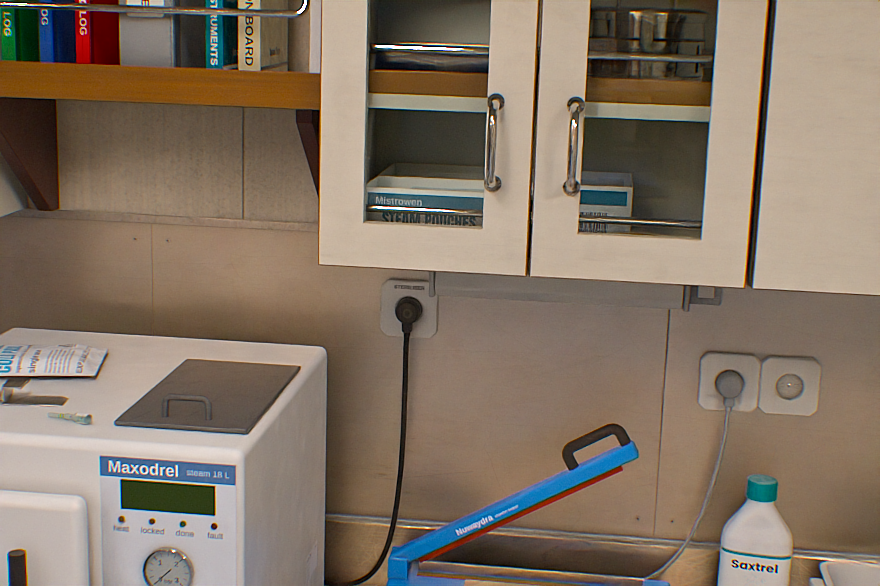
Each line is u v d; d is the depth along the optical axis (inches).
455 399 79.79
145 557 59.00
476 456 80.37
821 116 61.69
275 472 63.78
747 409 77.29
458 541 76.51
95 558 59.33
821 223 62.70
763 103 62.70
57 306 81.65
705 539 79.70
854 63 61.03
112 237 80.30
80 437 58.66
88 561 58.50
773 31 61.18
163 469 58.02
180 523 58.38
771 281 63.55
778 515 73.84
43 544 57.65
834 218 62.58
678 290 73.92
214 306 80.42
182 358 71.36
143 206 79.79
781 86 61.63
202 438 58.98
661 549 79.31
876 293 63.07
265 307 80.04
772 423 77.74
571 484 74.52
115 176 79.61
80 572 57.90
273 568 64.51
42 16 68.65
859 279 63.03
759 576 73.80
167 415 60.79
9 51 69.25
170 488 58.15
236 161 78.52
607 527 80.30
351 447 81.23
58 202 80.18
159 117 78.53
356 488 81.74
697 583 79.48
